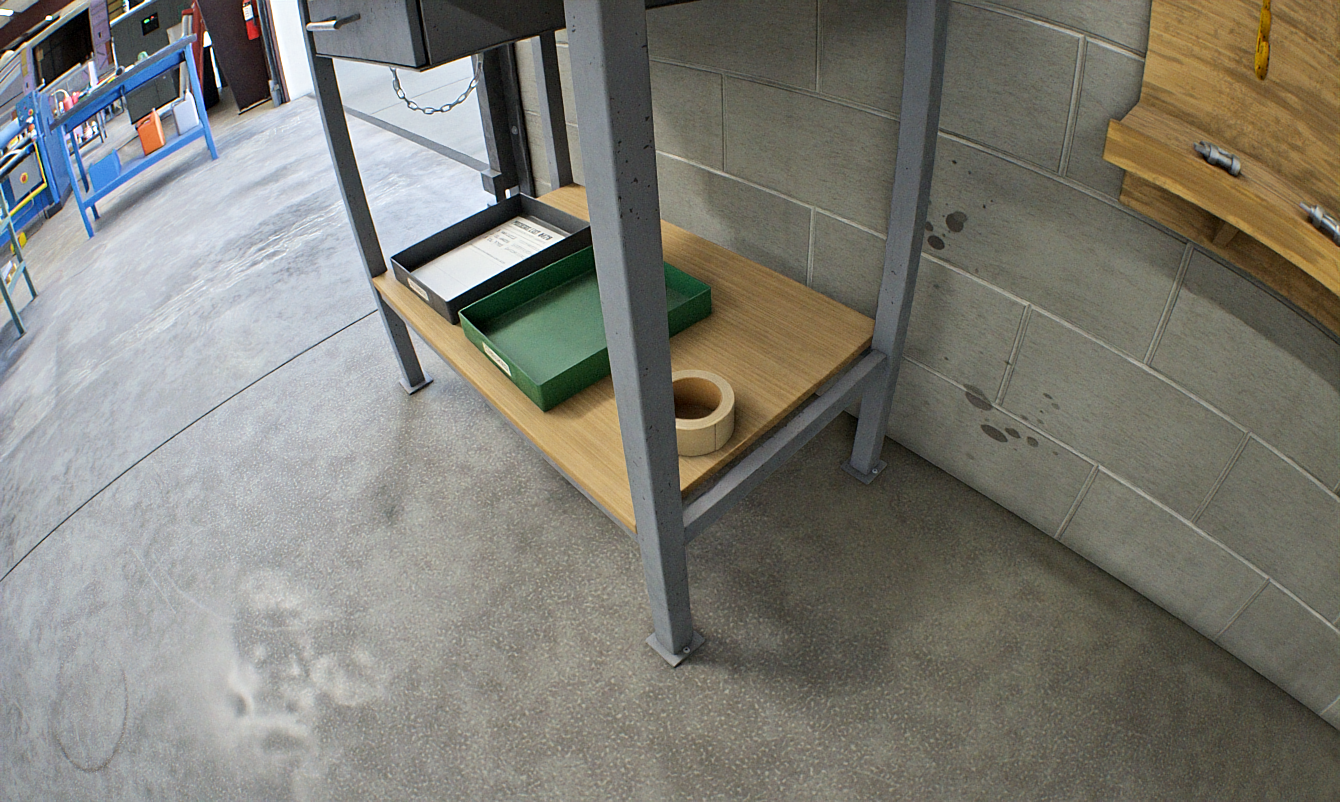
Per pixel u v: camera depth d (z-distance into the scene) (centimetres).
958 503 110.0
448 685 88.2
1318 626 56.2
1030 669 83.7
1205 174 39.0
